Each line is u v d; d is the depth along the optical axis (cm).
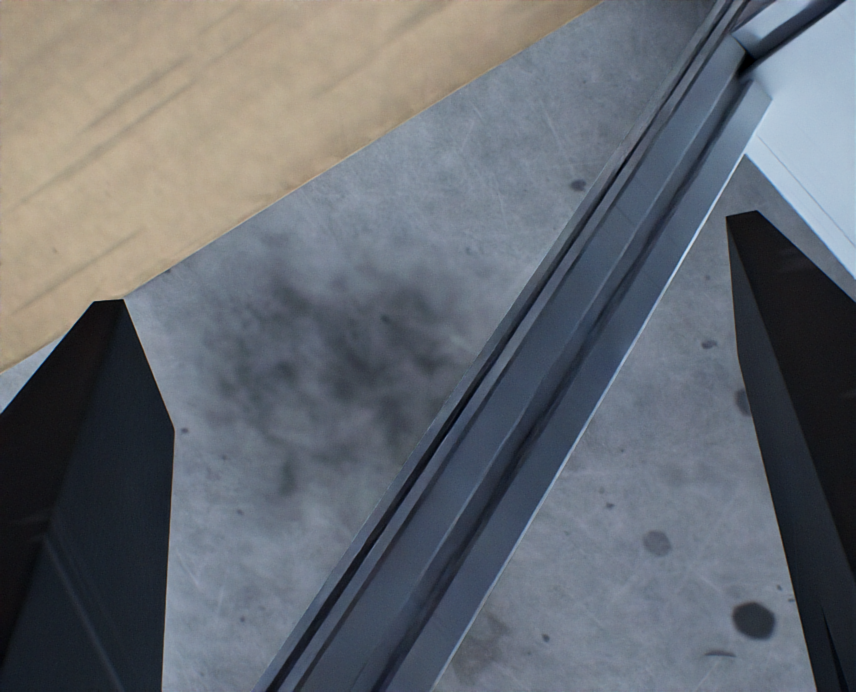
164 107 24.9
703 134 103.1
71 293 26.9
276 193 25.0
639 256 94.7
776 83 106.8
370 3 23.2
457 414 85.4
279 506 155.1
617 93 127.9
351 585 75.7
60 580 9.8
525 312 91.0
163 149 25.2
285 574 158.4
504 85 130.5
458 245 137.7
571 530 146.4
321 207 140.1
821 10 105.1
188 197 25.5
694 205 98.4
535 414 85.6
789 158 108.7
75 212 26.2
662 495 142.0
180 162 25.2
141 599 10.9
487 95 131.3
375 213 138.8
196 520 158.9
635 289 92.5
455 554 79.1
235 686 166.6
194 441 154.9
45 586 9.6
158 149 25.3
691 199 98.5
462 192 135.6
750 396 11.0
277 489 154.3
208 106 24.7
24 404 10.3
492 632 153.8
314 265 142.8
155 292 149.0
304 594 158.7
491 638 154.2
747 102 105.7
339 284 142.8
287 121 24.4
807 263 10.1
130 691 10.6
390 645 75.0
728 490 139.9
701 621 146.3
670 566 144.9
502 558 79.5
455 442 81.0
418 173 136.0
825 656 10.0
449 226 137.2
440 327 141.6
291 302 144.9
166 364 152.1
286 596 159.5
